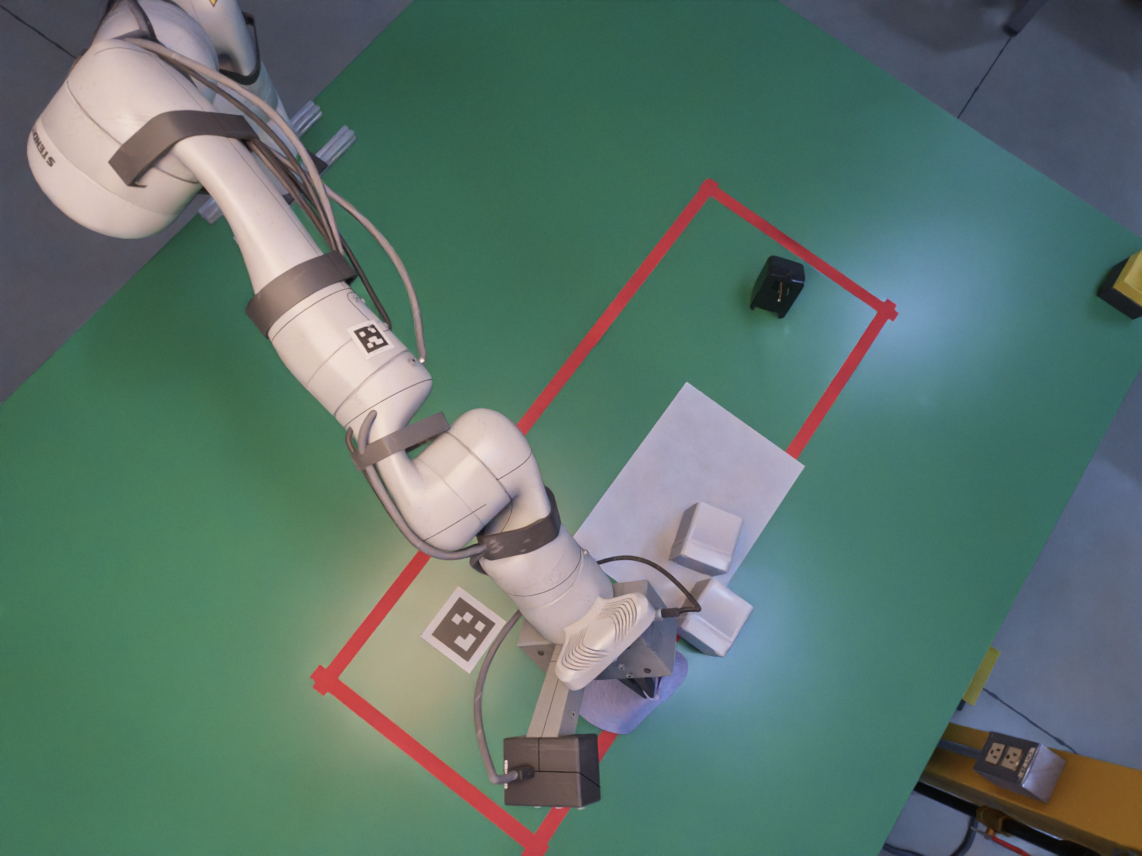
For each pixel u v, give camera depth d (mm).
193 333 1023
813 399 1076
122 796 880
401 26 1170
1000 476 1071
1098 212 1195
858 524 1036
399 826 897
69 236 1932
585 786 518
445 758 919
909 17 2335
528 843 904
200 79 482
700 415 1055
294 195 508
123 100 437
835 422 1070
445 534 489
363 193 1095
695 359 1076
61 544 942
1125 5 2418
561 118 1154
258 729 910
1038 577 1930
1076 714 1852
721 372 1074
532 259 1092
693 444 1044
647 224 1122
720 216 1136
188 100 465
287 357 482
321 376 478
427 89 1146
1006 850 1761
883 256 1143
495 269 1083
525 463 506
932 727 978
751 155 1167
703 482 1032
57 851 862
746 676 974
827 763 956
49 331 1868
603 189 1130
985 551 1042
